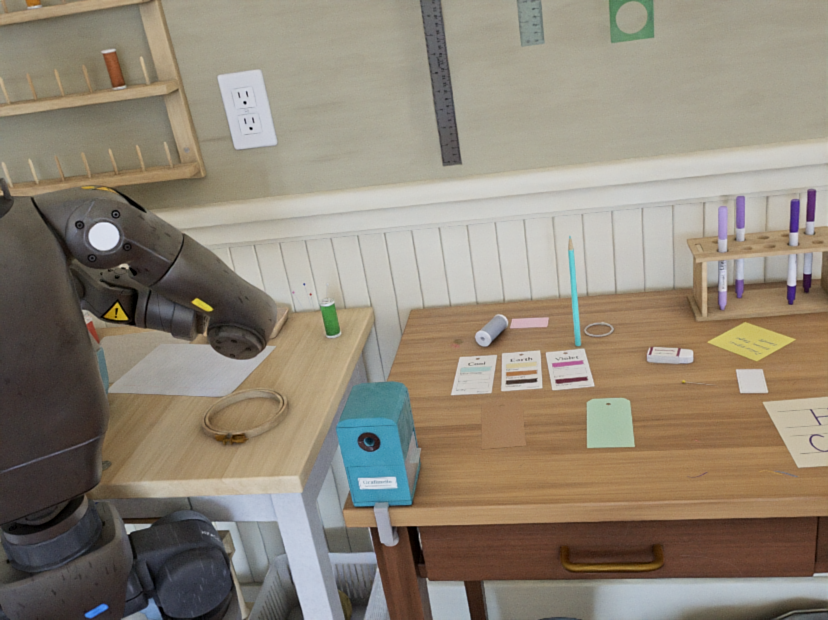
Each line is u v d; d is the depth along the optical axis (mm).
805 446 856
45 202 749
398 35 1157
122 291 877
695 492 817
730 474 834
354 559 1461
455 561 907
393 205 1240
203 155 1278
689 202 1193
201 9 1180
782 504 793
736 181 1166
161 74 1214
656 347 1068
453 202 1236
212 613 1000
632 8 1098
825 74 1100
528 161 1209
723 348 1060
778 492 799
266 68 1204
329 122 1226
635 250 1245
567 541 873
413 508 862
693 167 1151
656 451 887
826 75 1100
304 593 1075
